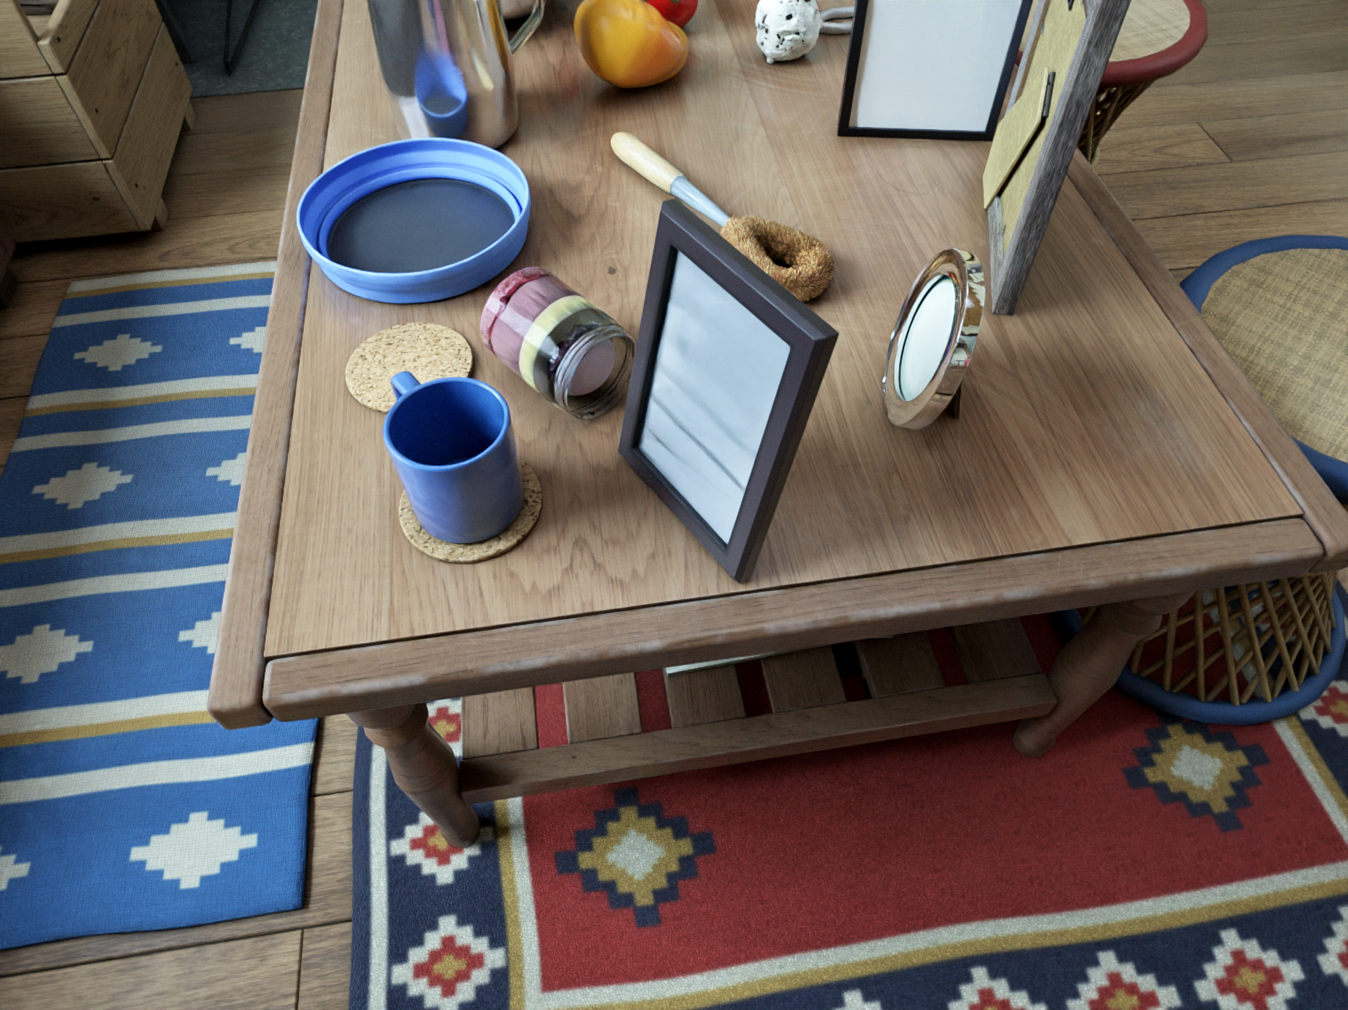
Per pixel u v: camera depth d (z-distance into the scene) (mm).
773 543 571
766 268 691
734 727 812
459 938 832
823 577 556
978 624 873
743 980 813
